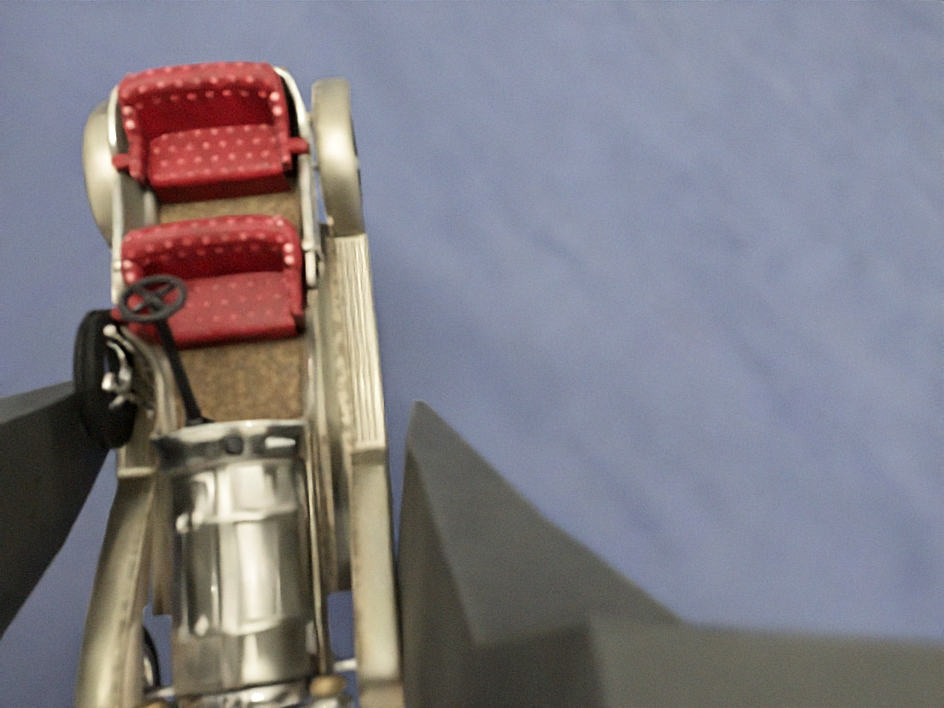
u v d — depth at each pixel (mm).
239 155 97
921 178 183
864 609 142
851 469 152
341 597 133
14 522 82
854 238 174
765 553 144
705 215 172
